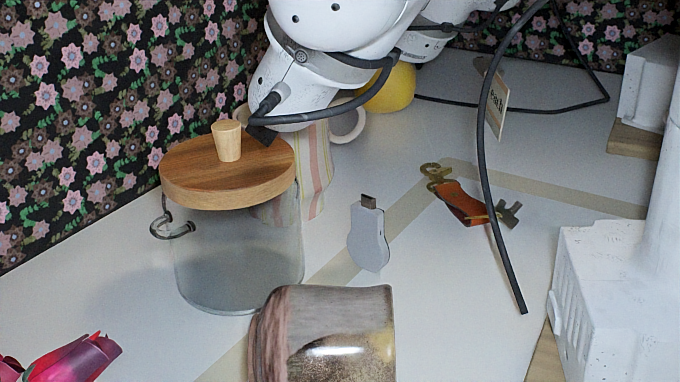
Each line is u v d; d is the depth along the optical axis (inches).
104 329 20.80
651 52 30.45
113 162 26.26
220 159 20.40
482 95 18.28
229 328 20.68
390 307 15.97
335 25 13.35
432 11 28.53
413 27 28.62
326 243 24.50
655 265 15.76
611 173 28.38
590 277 16.43
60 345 20.23
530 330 20.20
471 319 20.71
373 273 22.87
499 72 38.14
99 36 24.35
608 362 15.31
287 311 15.99
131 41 25.59
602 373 15.48
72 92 23.96
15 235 23.42
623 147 29.49
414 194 27.34
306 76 16.19
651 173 28.28
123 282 22.84
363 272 22.94
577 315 16.25
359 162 29.91
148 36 26.21
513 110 34.00
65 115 23.95
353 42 13.87
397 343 19.89
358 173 29.03
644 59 29.82
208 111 30.04
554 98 35.55
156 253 24.27
